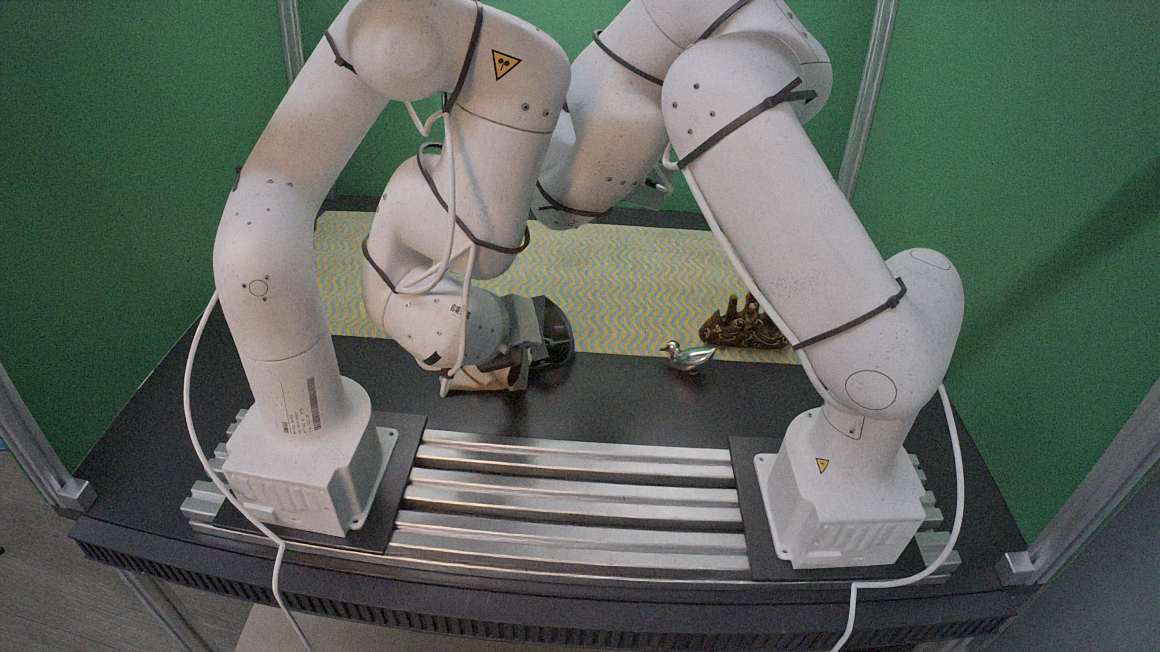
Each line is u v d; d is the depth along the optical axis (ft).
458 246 1.516
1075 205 1.721
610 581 1.752
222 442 2.173
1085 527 1.511
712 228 1.198
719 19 1.319
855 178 3.648
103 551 1.758
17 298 1.683
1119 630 2.308
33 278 1.753
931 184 2.748
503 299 2.004
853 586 1.550
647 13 1.424
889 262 1.372
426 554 1.737
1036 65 1.893
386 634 3.260
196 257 2.795
